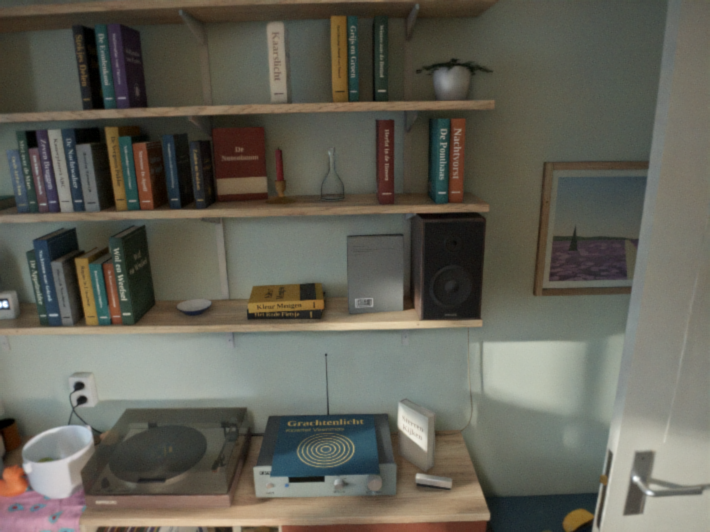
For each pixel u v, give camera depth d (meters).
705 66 0.885
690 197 0.954
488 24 1.491
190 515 1.479
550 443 1.912
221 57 1.512
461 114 1.566
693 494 1.081
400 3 1.278
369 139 1.586
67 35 1.488
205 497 1.471
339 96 1.335
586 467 1.946
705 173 0.941
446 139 1.369
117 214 1.405
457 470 1.652
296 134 1.579
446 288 1.467
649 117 1.570
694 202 0.957
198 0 1.251
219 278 1.712
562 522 1.786
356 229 1.668
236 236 1.671
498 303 1.746
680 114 0.909
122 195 1.414
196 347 1.785
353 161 1.605
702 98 0.901
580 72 1.531
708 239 0.974
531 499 1.902
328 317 1.547
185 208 1.430
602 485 1.182
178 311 1.617
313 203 1.463
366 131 1.579
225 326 1.504
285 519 1.465
